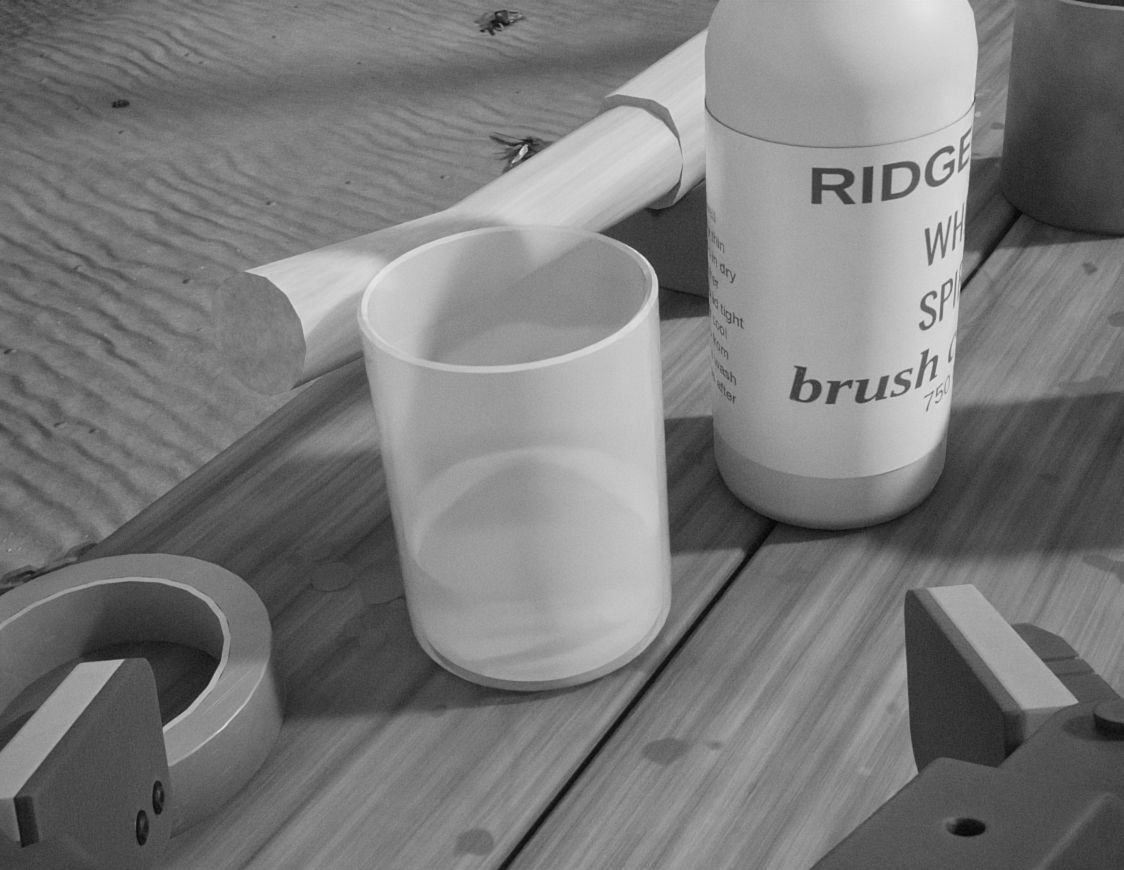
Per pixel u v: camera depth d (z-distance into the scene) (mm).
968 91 426
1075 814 95
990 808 96
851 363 453
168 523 526
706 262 622
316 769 421
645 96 587
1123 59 609
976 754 136
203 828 406
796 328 450
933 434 483
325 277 435
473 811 403
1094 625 446
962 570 472
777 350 458
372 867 390
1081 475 509
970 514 495
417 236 476
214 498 537
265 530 518
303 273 432
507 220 509
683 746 418
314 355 428
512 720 431
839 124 412
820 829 389
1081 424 534
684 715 428
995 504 499
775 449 479
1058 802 96
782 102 414
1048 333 588
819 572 476
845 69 404
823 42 404
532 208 519
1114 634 442
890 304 443
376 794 411
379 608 478
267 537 515
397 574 491
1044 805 96
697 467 530
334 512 524
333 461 551
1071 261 636
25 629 453
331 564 498
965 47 417
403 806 407
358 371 604
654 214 627
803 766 408
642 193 572
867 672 437
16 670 454
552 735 425
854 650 445
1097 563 470
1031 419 539
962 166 437
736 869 380
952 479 512
